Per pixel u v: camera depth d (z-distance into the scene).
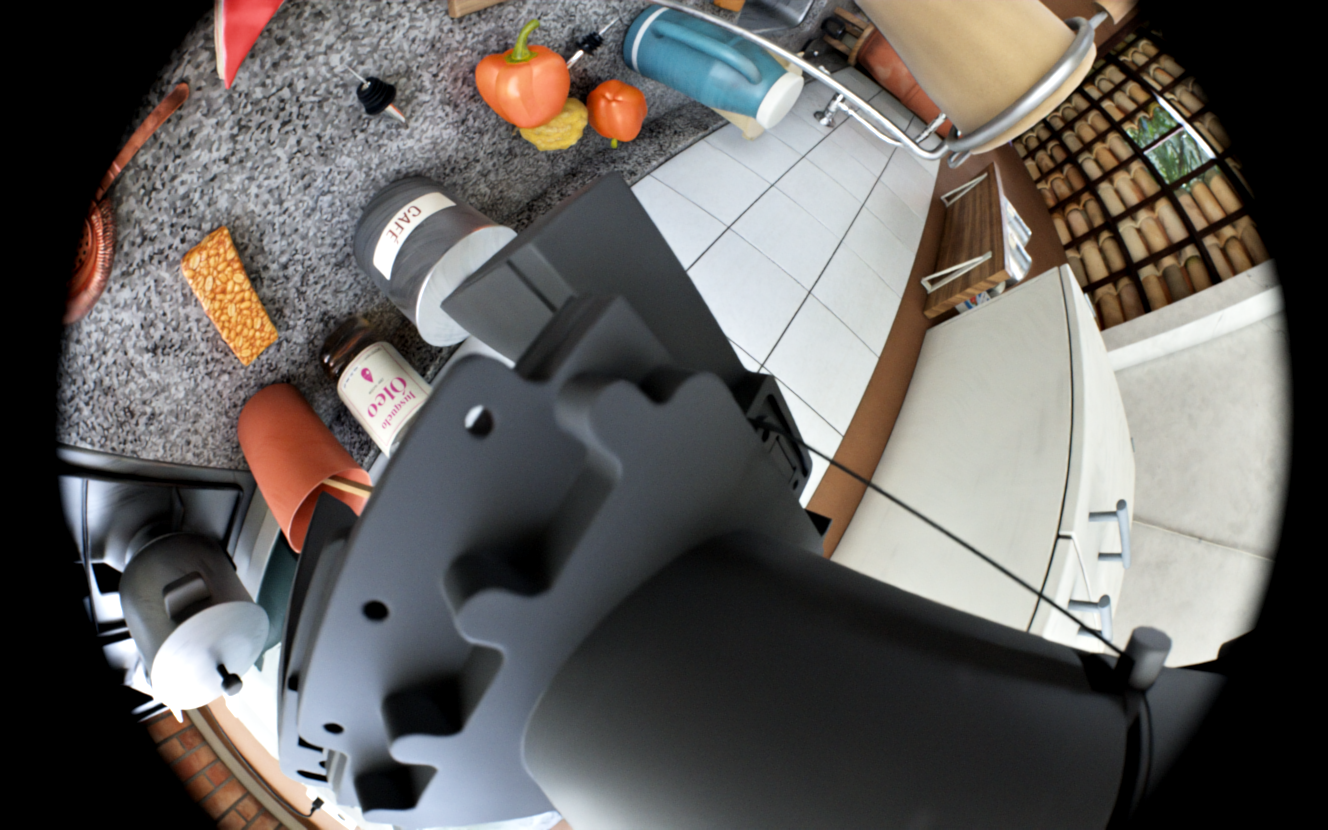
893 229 0.565
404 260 0.195
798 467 0.099
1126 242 0.658
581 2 0.176
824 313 0.476
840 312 0.483
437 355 0.340
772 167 0.519
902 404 0.491
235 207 0.073
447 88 0.169
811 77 0.638
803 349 0.455
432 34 0.113
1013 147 1.435
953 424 0.354
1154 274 0.501
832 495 0.436
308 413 0.207
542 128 0.263
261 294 0.134
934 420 0.394
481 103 0.212
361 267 0.220
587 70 0.274
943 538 0.273
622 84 0.296
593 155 0.432
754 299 0.452
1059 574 0.135
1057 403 0.210
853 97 0.128
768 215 0.490
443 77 0.157
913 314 0.538
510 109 0.203
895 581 0.294
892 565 0.314
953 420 0.358
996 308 0.367
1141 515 0.408
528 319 0.062
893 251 0.549
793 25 0.513
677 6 0.121
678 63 0.268
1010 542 0.197
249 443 0.151
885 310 0.509
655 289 0.057
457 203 0.220
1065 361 0.214
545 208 0.399
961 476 0.298
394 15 0.075
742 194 0.488
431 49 0.124
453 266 0.208
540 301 0.052
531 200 0.397
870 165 0.603
